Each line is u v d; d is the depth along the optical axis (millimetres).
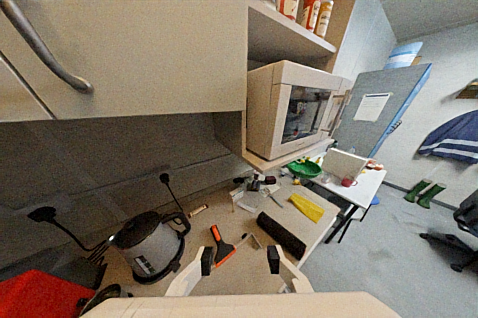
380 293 922
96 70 155
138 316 63
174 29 179
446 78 1428
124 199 508
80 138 364
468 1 966
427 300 889
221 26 210
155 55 179
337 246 1220
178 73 204
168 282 388
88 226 475
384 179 2122
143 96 191
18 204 350
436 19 1178
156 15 163
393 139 1908
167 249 395
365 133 1399
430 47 1459
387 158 2021
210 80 237
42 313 245
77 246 470
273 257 106
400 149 1875
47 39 128
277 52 475
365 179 1146
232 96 278
